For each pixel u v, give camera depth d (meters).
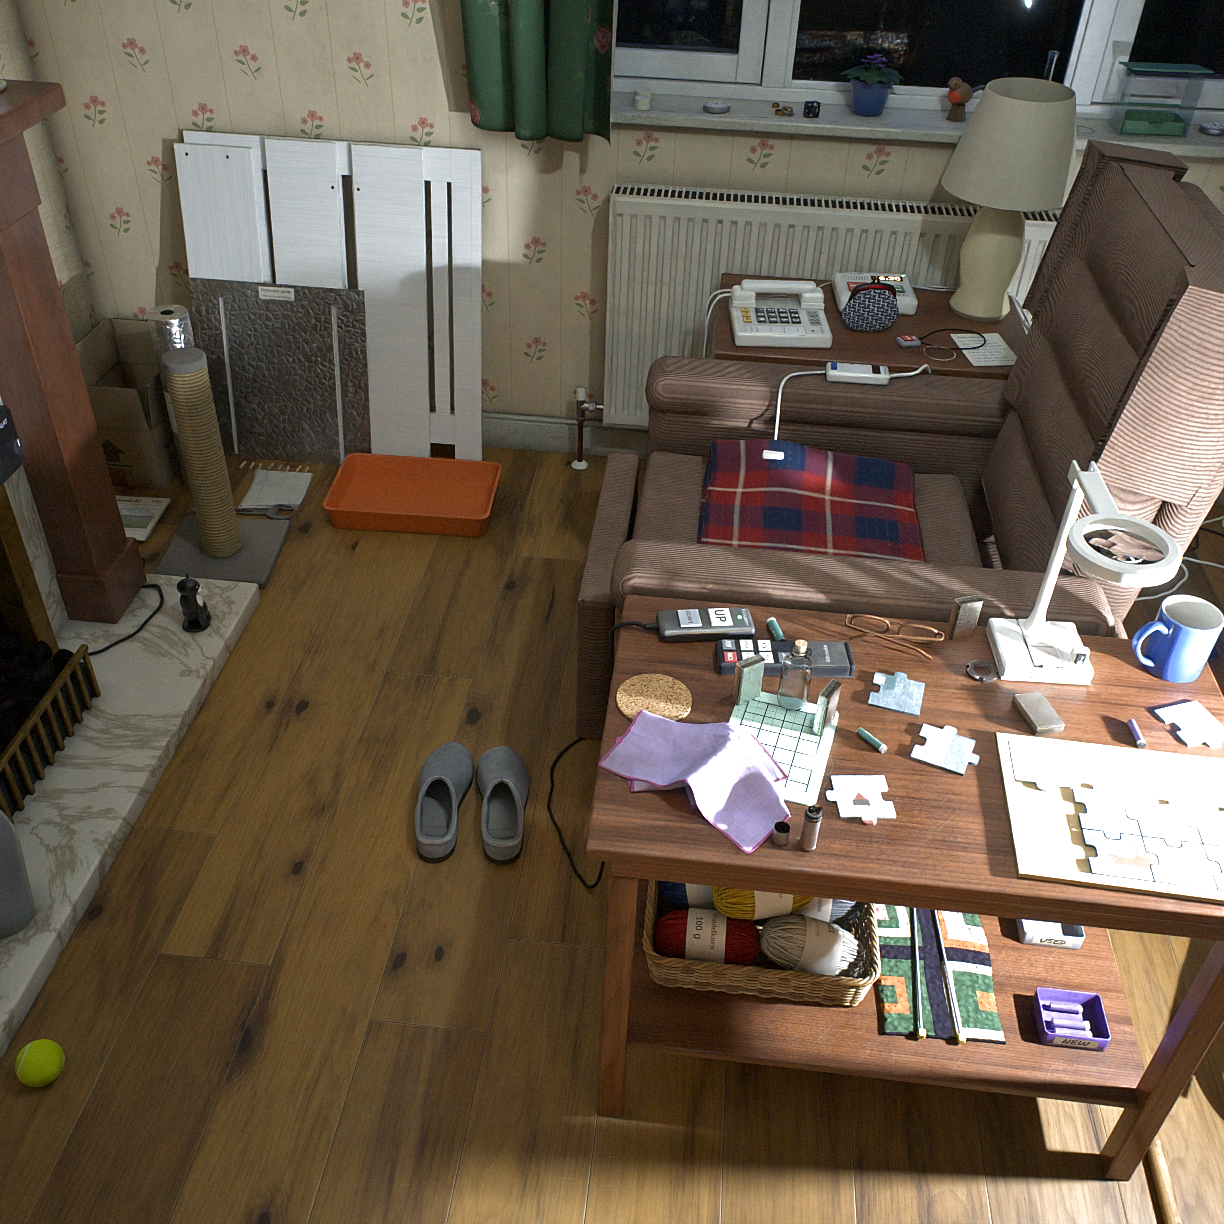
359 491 3.082
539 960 1.973
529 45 2.509
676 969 1.688
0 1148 1.702
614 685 1.586
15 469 2.092
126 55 2.777
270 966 1.950
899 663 1.639
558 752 2.357
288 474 3.117
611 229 2.778
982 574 1.820
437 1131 1.738
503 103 2.633
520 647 2.610
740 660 1.602
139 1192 1.658
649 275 2.829
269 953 1.970
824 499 2.210
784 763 1.476
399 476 3.134
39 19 2.750
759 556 1.841
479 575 2.815
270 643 2.596
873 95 2.686
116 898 2.049
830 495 2.220
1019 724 1.549
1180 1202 1.689
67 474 2.337
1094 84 2.718
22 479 2.338
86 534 2.426
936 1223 1.655
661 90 2.826
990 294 2.561
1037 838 1.391
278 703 2.446
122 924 2.007
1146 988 1.966
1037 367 2.098
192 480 2.678
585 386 3.165
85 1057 1.815
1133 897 1.331
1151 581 1.333
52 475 2.343
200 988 1.914
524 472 3.187
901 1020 1.698
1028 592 1.786
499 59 2.575
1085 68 2.700
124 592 2.575
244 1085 1.786
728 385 2.304
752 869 1.354
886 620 1.655
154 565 2.810
